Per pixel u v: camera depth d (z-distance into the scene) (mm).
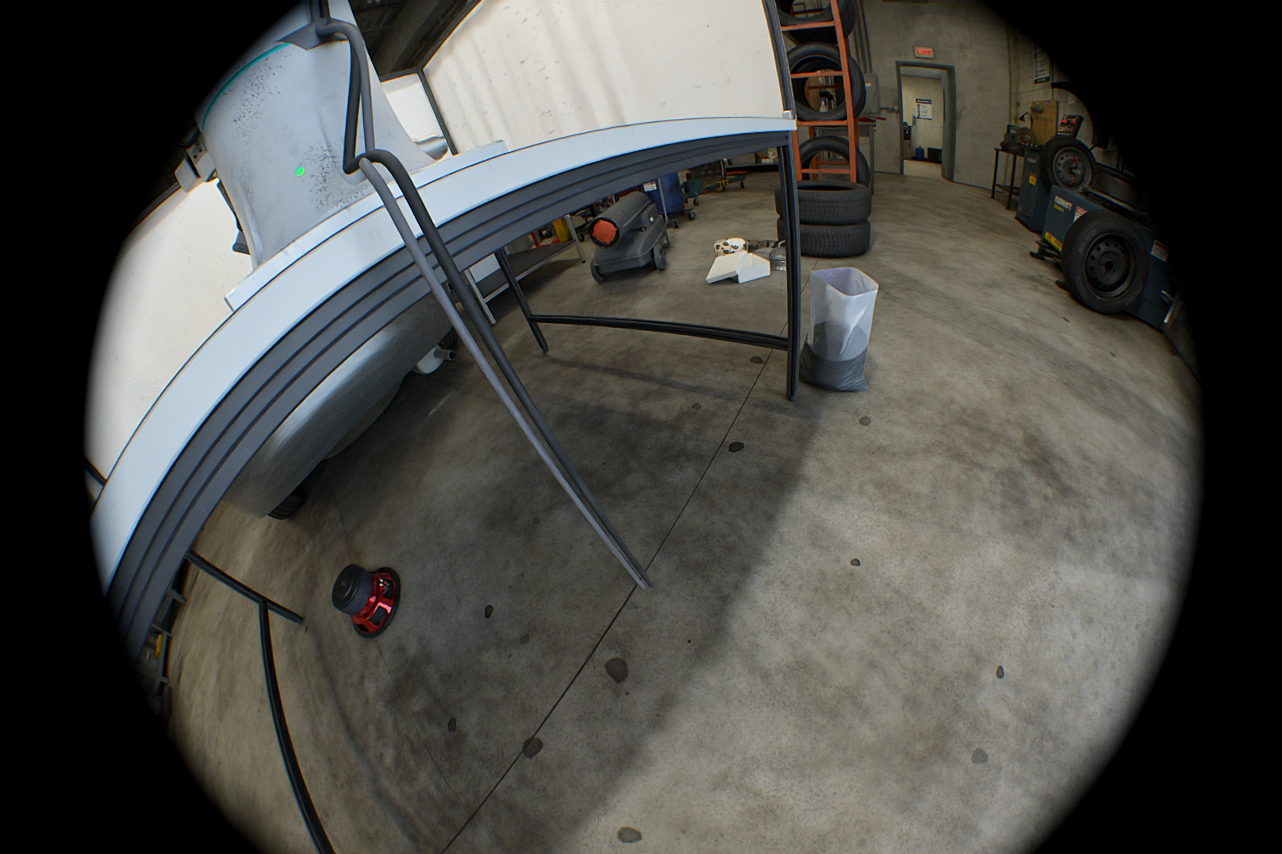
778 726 489
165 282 310
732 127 311
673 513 876
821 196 1451
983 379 854
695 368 1264
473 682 672
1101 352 698
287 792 394
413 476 1301
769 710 515
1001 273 1271
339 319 123
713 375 1209
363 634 803
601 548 859
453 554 961
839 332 929
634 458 1039
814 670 540
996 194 2818
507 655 710
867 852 262
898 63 2423
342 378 1054
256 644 843
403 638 787
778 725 490
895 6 1616
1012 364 849
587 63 550
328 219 97
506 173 151
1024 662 359
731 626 650
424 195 122
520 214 184
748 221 2572
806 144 1687
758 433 978
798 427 953
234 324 72
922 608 537
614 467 1035
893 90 2856
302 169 85
